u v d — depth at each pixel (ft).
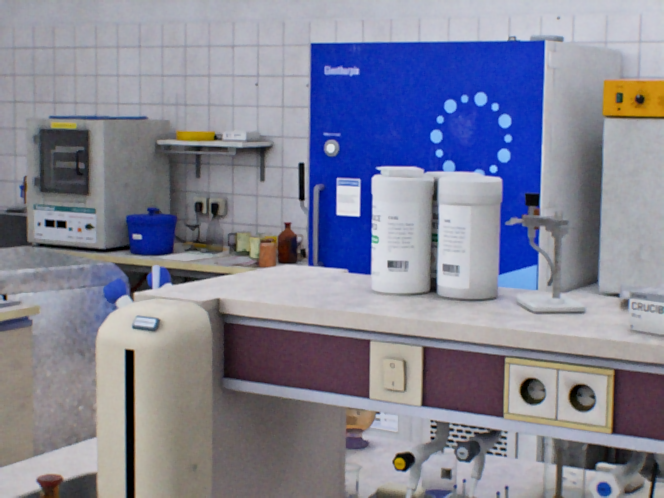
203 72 22.371
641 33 18.516
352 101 17.503
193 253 21.140
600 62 17.777
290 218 21.754
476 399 6.182
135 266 20.703
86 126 21.055
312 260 18.046
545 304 6.462
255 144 21.363
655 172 16.129
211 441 6.746
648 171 16.172
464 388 6.208
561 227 6.348
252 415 7.176
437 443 6.627
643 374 5.762
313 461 7.770
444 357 6.247
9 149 24.783
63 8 23.837
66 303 17.631
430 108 16.934
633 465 6.078
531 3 19.325
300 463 7.644
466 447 6.220
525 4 19.374
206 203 22.440
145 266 20.602
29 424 16.040
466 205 6.738
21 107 24.535
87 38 23.584
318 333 6.594
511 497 8.468
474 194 6.722
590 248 17.946
